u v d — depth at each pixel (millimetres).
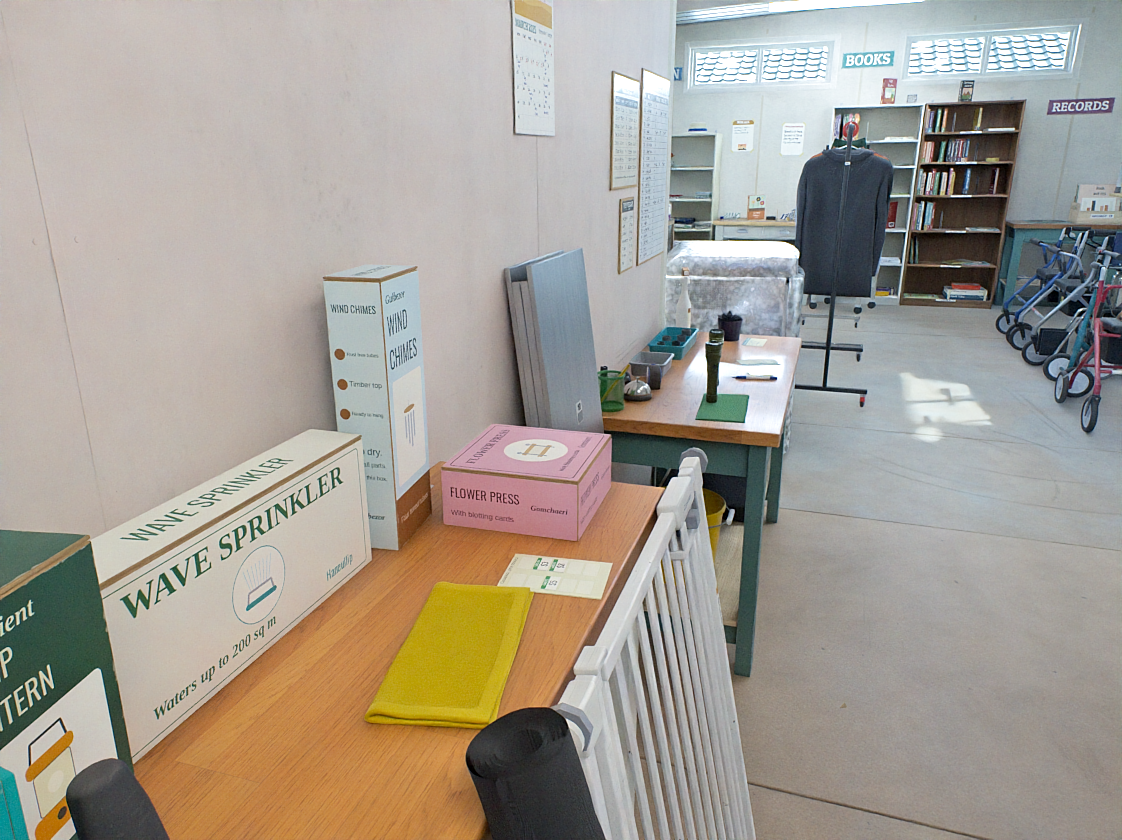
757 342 3017
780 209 8309
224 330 892
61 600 538
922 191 7618
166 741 735
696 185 8493
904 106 7551
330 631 900
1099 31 7096
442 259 1371
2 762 498
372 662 844
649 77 2631
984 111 7508
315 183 1022
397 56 1180
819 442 4155
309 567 925
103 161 730
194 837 632
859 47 7682
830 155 4511
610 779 838
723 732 1407
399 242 1231
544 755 604
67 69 691
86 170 715
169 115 795
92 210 724
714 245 4120
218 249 872
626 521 1166
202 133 837
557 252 1902
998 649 2417
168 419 828
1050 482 3640
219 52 851
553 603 953
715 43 8053
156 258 795
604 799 849
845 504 3414
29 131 663
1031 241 6225
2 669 494
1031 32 7308
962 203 7774
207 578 770
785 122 8060
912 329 6842
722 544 2692
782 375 2563
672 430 2110
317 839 628
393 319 1017
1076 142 7369
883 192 4466
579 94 1989
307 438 991
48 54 674
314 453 940
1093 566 2903
